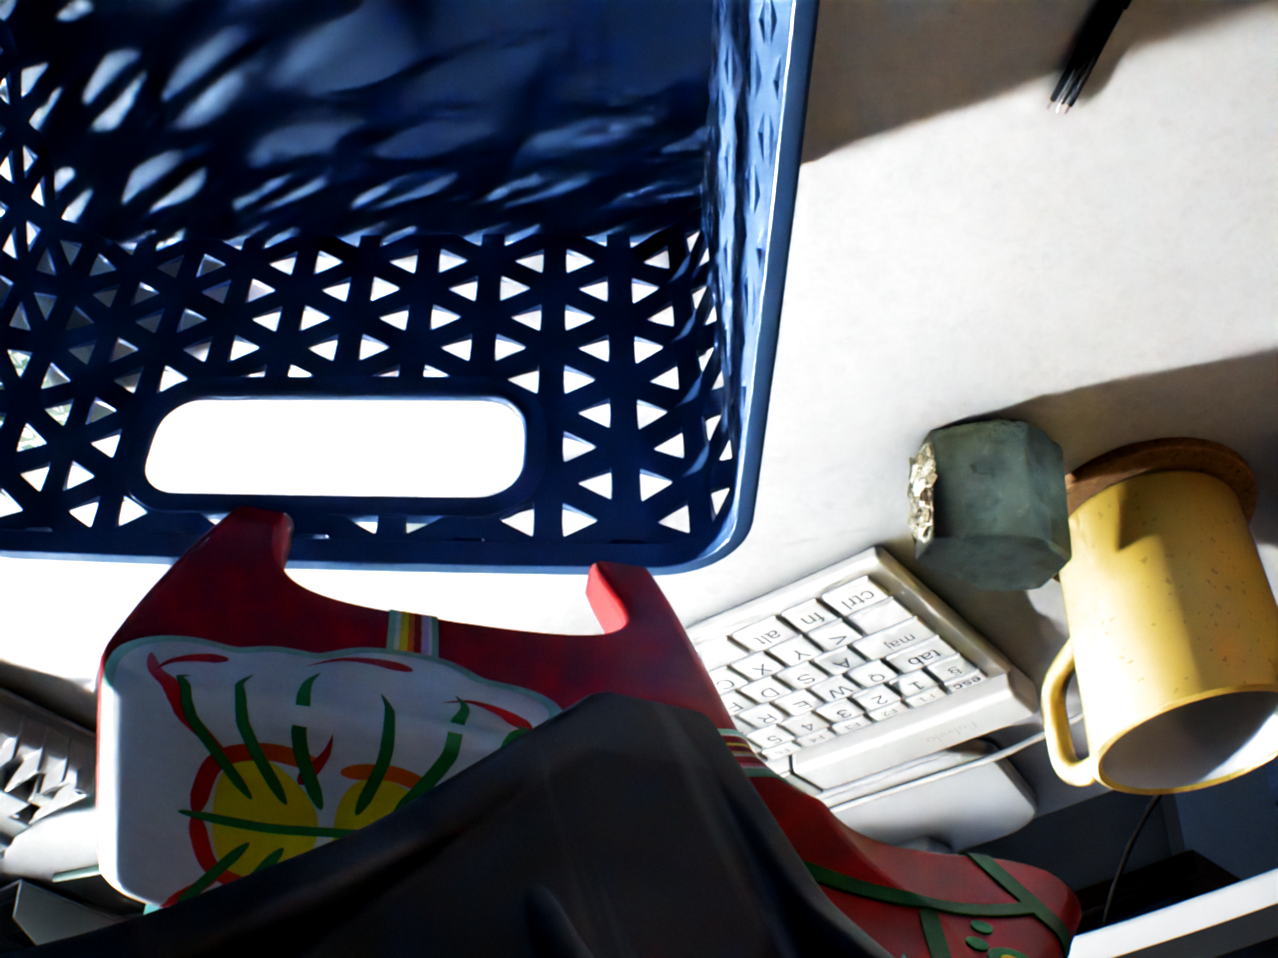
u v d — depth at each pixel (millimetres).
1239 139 323
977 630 523
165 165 321
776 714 553
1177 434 424
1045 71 309
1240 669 370
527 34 295
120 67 295
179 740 112
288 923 61
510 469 437
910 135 327
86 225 336
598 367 317
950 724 548
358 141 318
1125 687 390
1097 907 1230
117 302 328
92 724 597
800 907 88
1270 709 414
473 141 320
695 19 292
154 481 440
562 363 318
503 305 329
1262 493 451
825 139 329
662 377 401
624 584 181
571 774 95
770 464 436
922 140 329
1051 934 107
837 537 469
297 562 280
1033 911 110
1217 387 405
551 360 318
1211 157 329
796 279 369
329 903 66
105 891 784
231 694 114
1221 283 367
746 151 241
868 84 315
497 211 339
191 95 303
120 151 316
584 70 303
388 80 304
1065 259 361
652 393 312
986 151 331
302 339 320
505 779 89
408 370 315
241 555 156
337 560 280
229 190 329
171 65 296
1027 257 361
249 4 283
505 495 293
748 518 268
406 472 437
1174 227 350
